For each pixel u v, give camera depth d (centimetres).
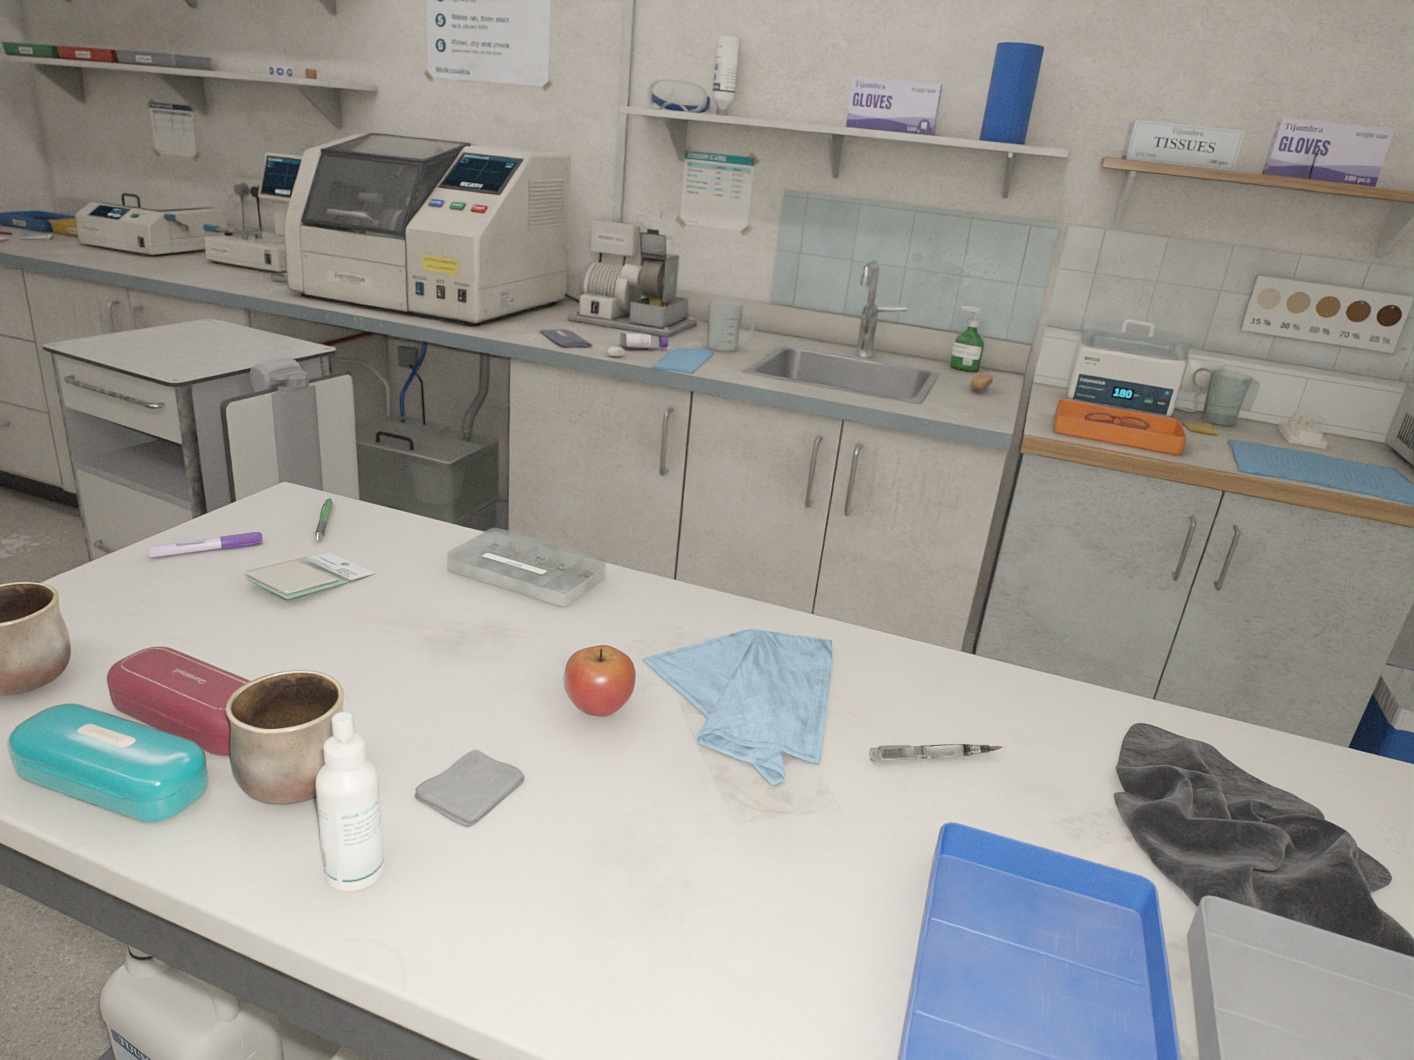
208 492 199.7
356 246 246.5
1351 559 185.3
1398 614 185.7
